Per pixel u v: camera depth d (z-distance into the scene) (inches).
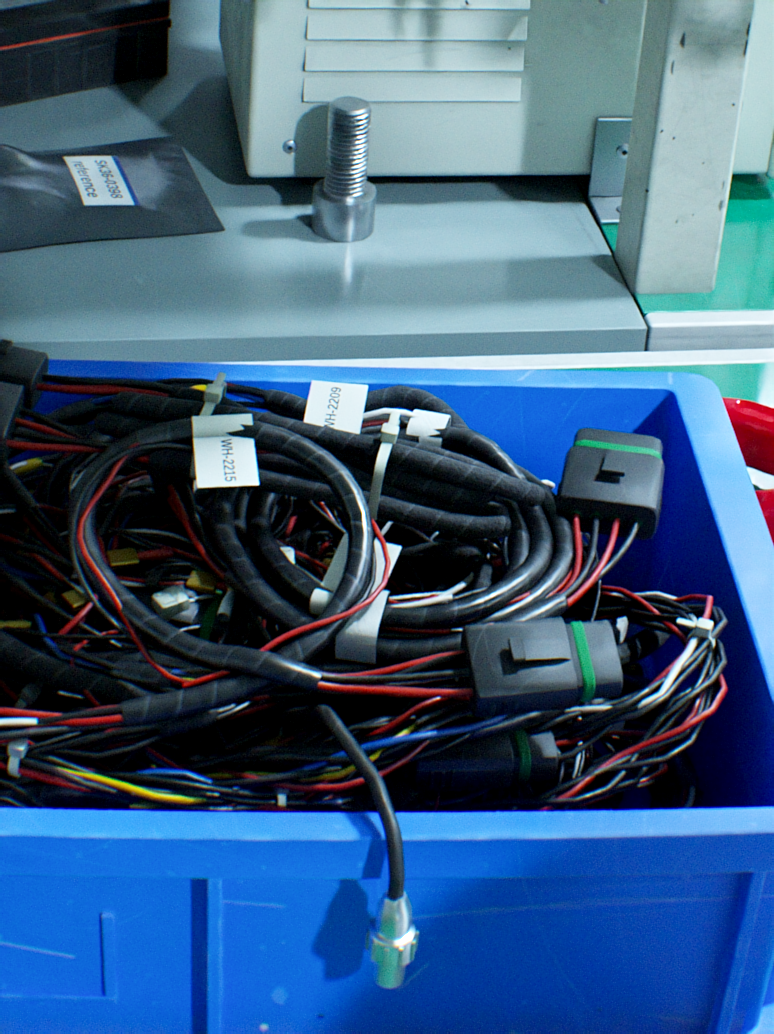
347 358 38.84
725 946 23.83
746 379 38.50
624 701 24.14
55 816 21.69
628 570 31.57
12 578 24.47
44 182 41.41
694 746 28.21
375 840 21.99
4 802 22.42
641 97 39.95
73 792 22.95
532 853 22.34
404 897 21.92
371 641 23.52
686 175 39.72
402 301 39.77
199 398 25.83
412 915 23.00
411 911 22.03
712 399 29.90
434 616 23.85
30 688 23.74
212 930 22.43
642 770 24.12
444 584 26.02
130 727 22.96
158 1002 23.28
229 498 25.45
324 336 38.53
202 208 41.99
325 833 21.94
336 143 40.80
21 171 41.50
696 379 30.31
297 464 25.35
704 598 25.94
